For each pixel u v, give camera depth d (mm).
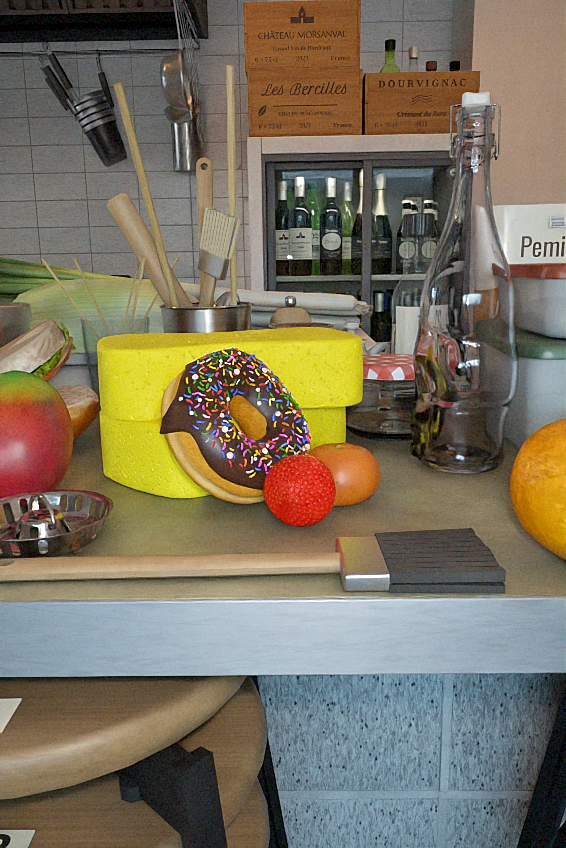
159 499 469
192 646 333
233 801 400
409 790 736
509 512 435
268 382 464
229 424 415
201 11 2327
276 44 1970
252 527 417
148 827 374
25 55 2554
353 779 733
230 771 414
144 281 966
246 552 381
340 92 1991
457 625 329
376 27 2519
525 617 327
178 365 478
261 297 943
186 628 331
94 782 408
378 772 730
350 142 2007
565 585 337
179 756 352
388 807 740
